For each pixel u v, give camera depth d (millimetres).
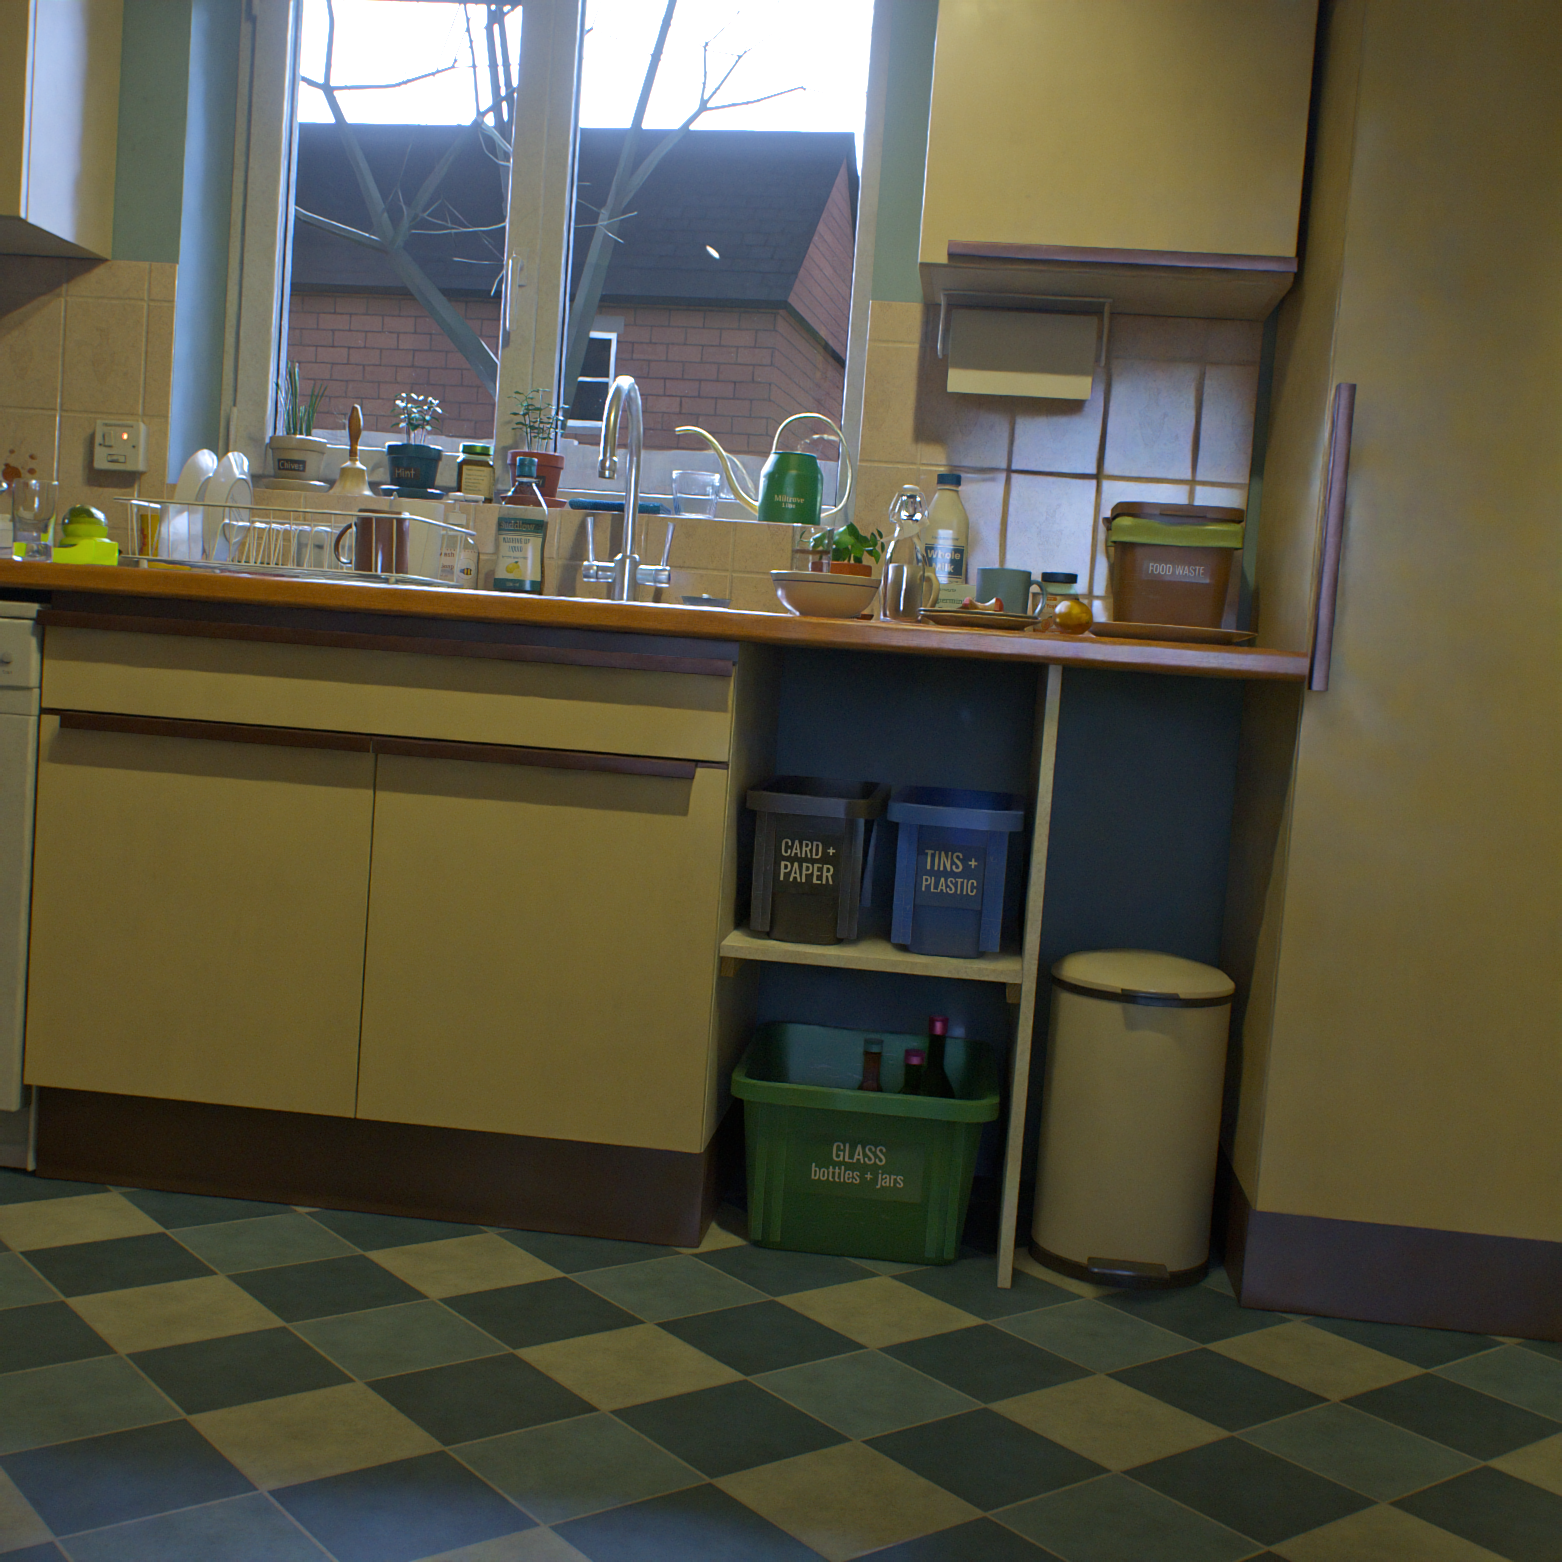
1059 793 3110
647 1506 1858
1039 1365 2316
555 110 3335
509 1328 2309
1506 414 2427
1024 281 2848
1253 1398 2260
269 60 3365
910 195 3079
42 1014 2702
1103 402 3056
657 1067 2605
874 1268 2641
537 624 2566
